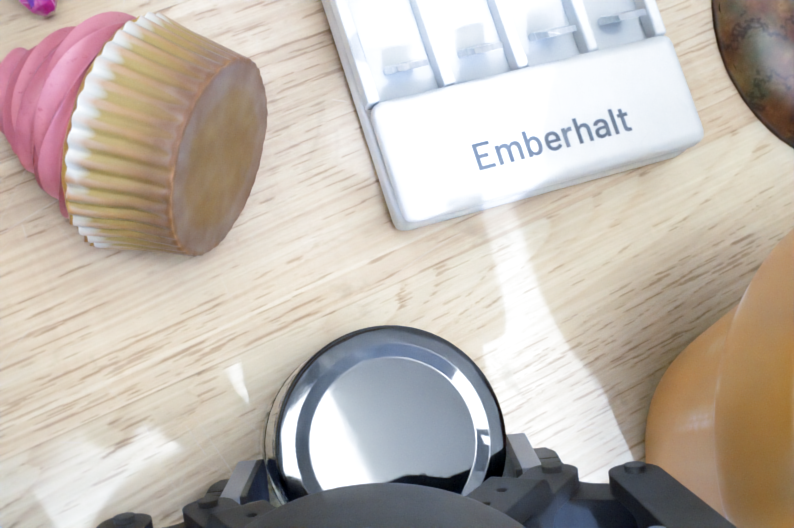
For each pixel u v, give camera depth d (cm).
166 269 30.8
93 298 30.2
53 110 25.7
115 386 29.9
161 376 30.2
